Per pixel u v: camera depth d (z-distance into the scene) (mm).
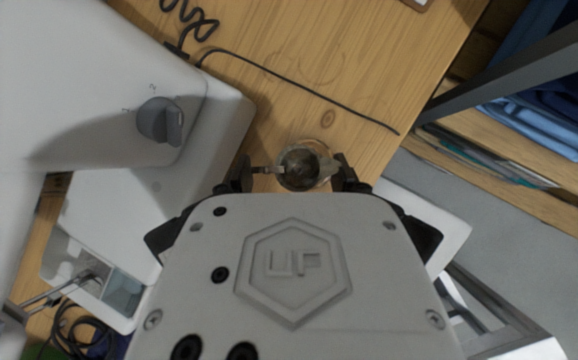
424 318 59
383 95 300
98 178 286
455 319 914
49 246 312
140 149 200
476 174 863
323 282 67
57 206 408
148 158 215
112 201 287
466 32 277
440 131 729
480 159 729
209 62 333
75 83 129
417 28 285
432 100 479
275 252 77
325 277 69
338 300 63
